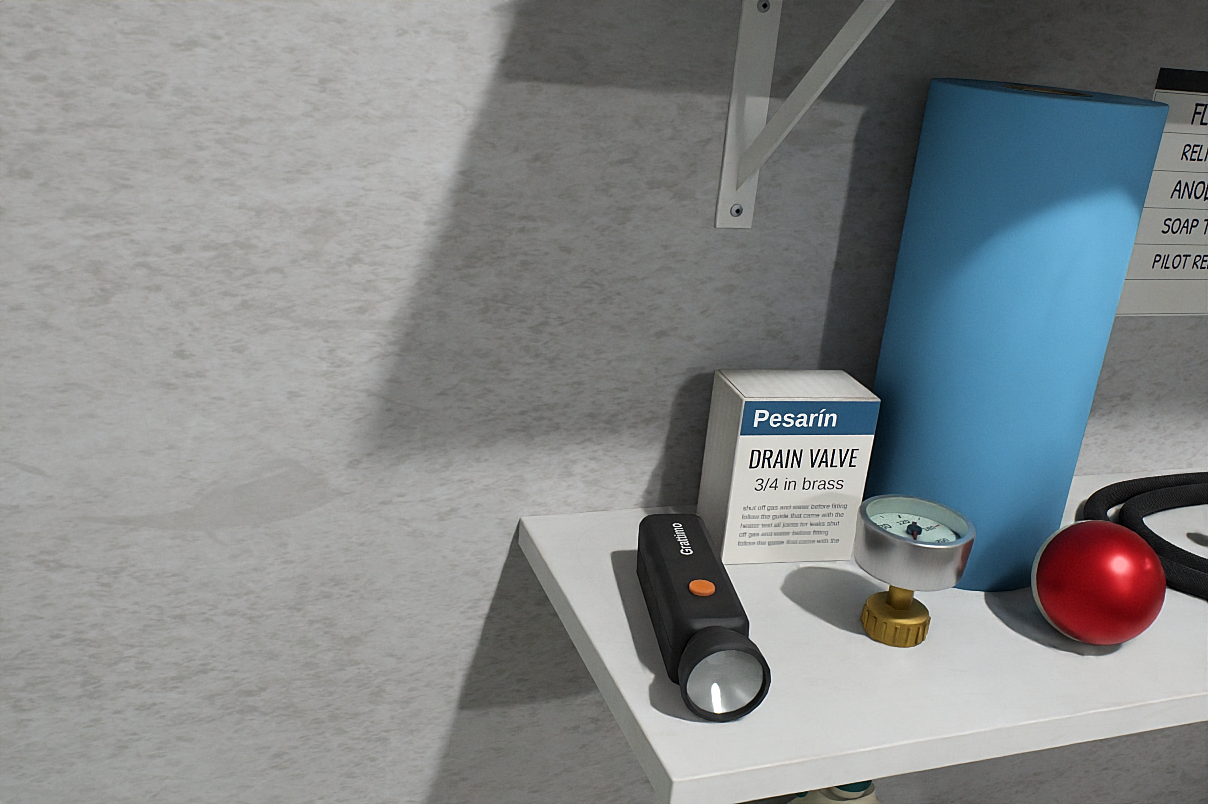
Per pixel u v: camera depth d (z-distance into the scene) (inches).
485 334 24.97
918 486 25.23
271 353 23.52
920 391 24.76
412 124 22.77
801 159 26.00
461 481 26.11
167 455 23.57
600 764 30.71
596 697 29.80
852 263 27.51
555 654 28.84
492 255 24.35
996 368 23.67
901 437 25.37
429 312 24.35
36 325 21.78
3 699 24.33
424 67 22.44
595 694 29.75
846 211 26.92
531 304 25.08
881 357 26.24
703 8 23.91
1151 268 30.77
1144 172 22.79
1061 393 23.93
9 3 19.70
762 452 24.68
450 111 22.93
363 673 27.12
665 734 19.51
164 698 25.60
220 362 23.23
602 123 24.10
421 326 24.40
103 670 24.86
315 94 21.94
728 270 26.43
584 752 30.36
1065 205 22.35
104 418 22.86
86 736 25.30
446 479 25.96
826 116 25.82
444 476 25.92
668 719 19.92
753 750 19.31
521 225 24.32
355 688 27.20
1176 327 31.94
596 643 22.03
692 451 27.96
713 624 20.45
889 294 28.21
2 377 21.92
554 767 30.20
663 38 23.86
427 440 25.44
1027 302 23.09
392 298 23.96
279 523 24.98
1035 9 26.62
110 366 22.53
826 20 24.95
